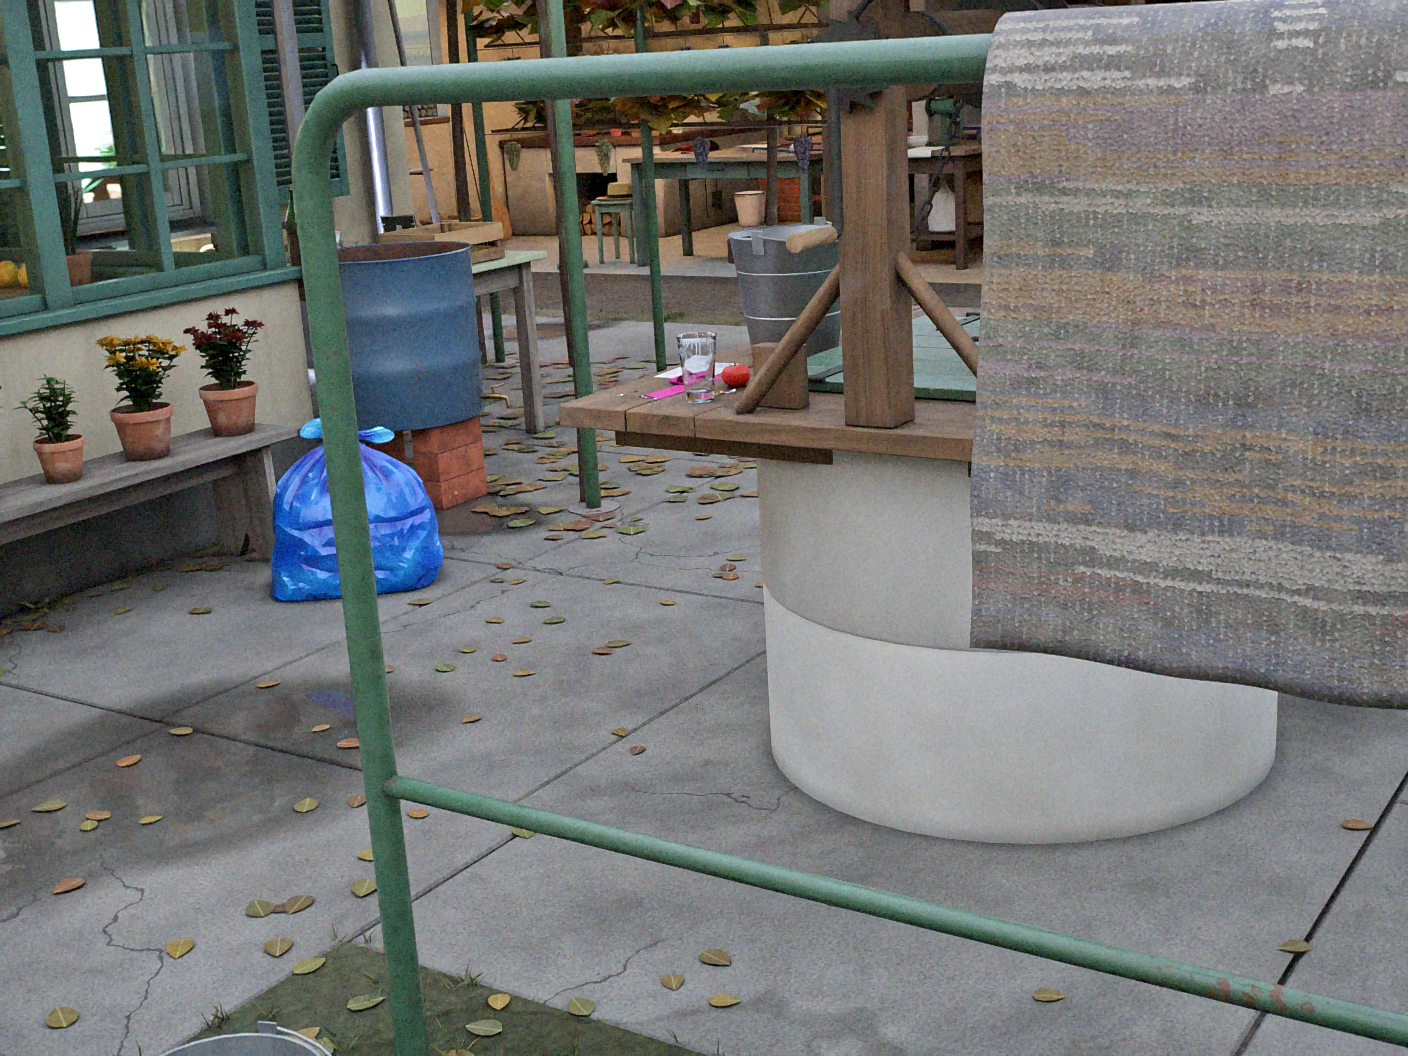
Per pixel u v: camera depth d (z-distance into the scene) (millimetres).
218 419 5473
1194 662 1698
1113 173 1621
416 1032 2564
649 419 3421
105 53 5387
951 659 3328
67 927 3290
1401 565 1571
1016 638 1797
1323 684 1628
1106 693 3310
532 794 3753
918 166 11273
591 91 1956
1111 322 1662
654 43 15923
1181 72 1563
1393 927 3007
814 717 3588
